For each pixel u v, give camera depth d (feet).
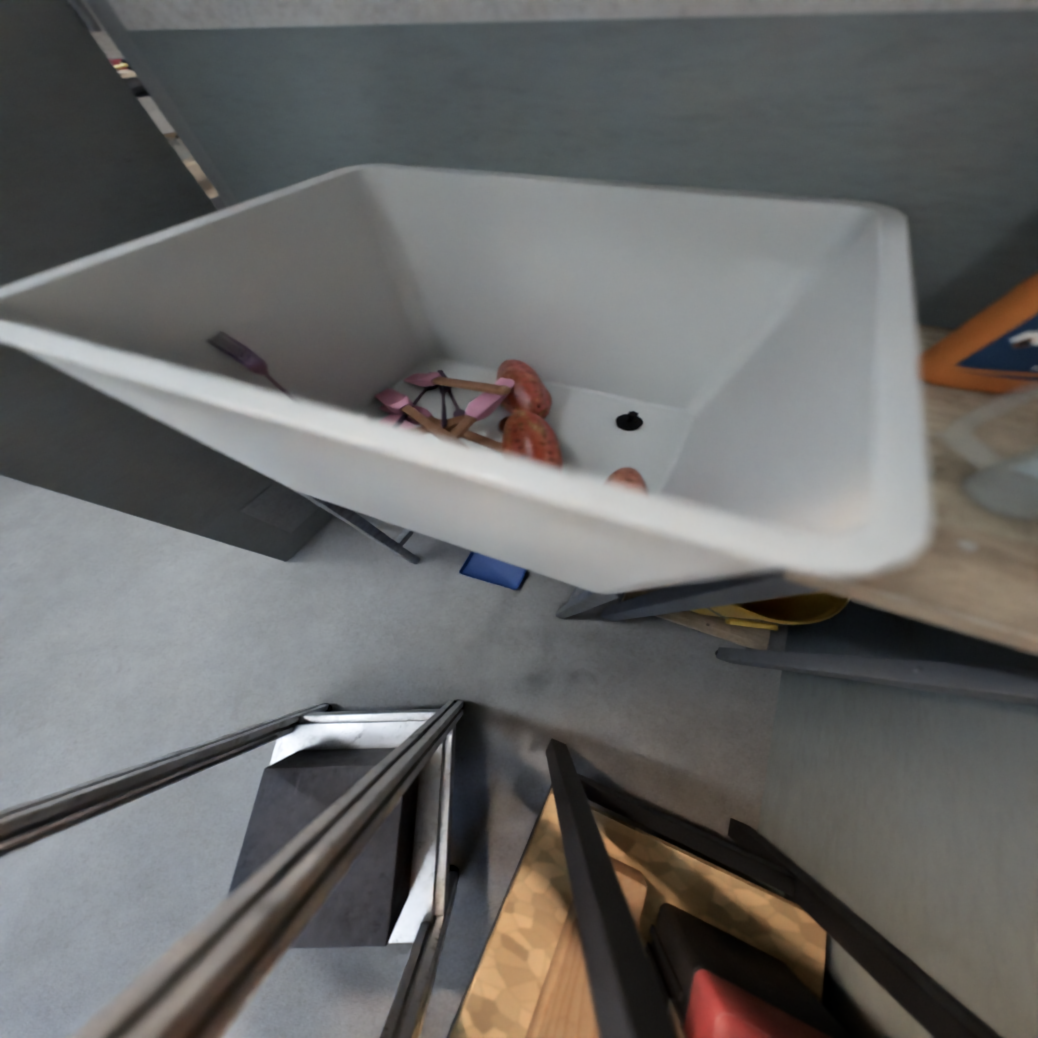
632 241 1.222
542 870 1.765
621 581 0.898
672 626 3.036
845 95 0.835
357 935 1.564
